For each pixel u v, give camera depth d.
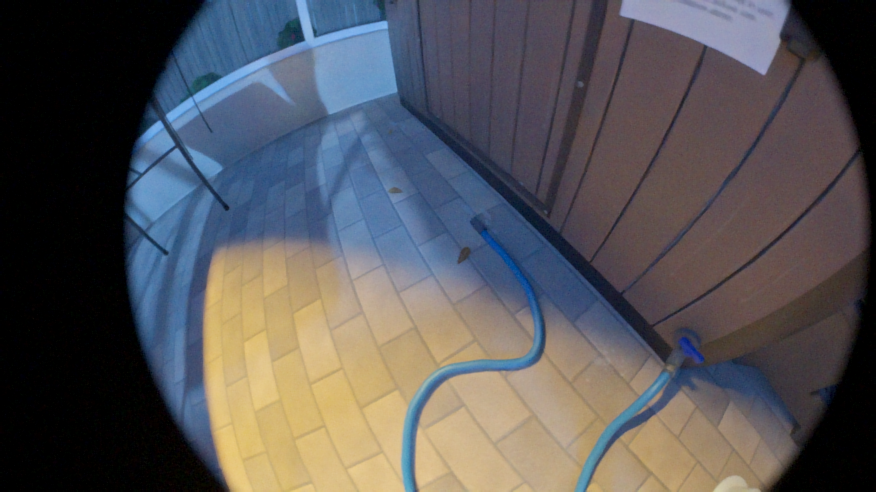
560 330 0.496
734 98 0.162
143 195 0.452
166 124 0.285
